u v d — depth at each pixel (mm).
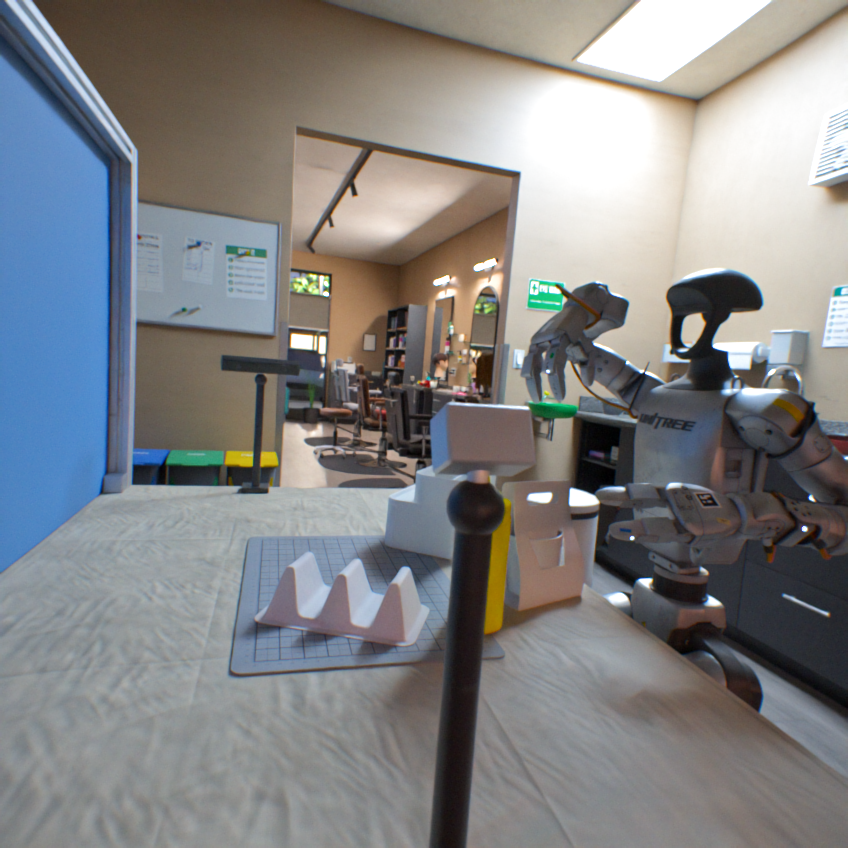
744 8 2923
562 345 903
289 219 3101
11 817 423
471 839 412
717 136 3582
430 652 657
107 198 1204
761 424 845
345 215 7267
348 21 3077
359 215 7205
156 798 431
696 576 997
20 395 829
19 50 830
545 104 3454
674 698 613
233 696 554
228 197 3001
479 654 273
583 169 3579
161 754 473
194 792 437
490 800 448
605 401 1132
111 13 2782
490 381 5879
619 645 721
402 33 3164
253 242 3050
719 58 3316
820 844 458
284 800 433
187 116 2906
